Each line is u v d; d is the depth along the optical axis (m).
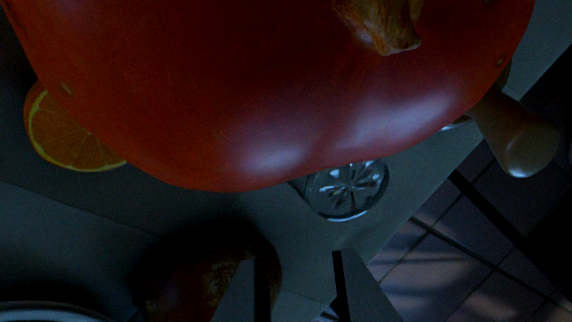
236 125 0.350
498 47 0.419
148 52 0.318
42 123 0.480
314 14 0.343
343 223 0.714
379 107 0.402
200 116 0.340
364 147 0.428
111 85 0.325
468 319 2.305
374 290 0.184
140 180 0.576
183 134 0.345
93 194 0.562
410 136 0.436
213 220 0.633
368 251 0.754
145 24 0.313
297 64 0.348
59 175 0.540
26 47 0.331
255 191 0.639
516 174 0.578
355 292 0.183
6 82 0.486
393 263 1.976
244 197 0.637
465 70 0.411
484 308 2.316
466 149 0.745
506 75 0.651
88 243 0.584
